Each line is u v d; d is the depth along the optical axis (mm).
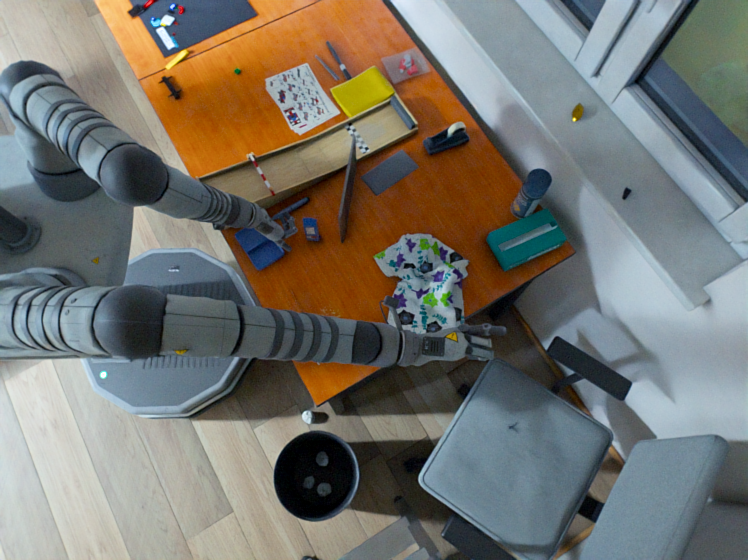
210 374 1861
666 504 1150
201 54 1727
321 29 1767
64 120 922
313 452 2024
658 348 1453
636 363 1588
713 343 1251
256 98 1673
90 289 746
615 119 1338
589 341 1777
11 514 1946
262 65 1715
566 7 1328
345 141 1614
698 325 1266
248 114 1653
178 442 2034
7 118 2510
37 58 2627
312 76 1701
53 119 931
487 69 1519
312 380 1383
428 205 1554
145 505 1960
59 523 1937
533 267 1493
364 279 1476
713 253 1220
